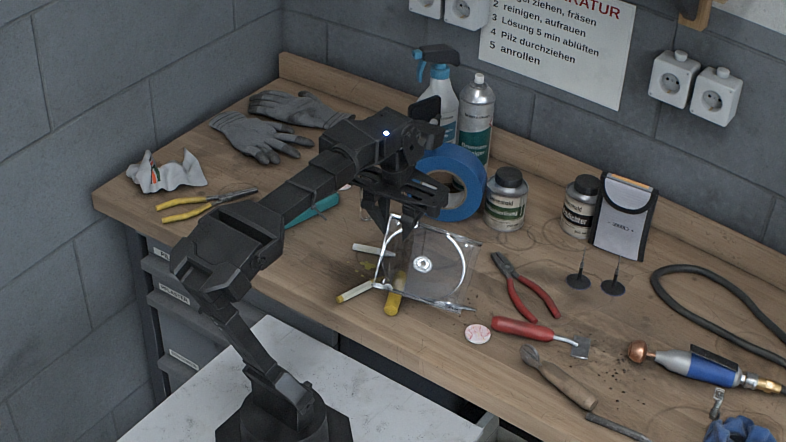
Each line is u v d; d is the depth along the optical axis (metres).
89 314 2.022
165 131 1.932
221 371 1.585
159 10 1.733
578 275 1.618
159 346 2.113
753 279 1.650
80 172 1.793
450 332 1.543
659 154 1.685
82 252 1.911
